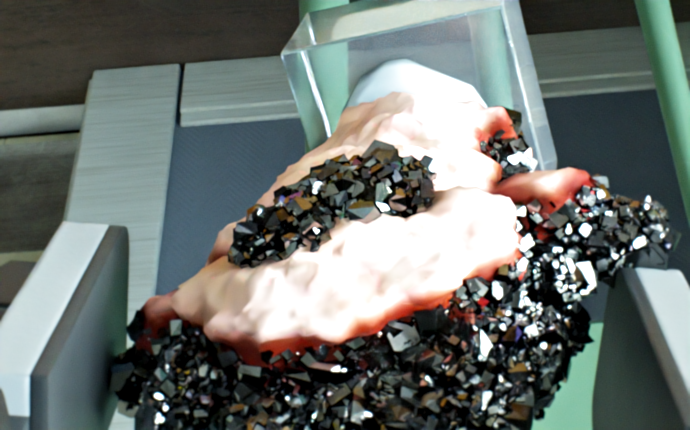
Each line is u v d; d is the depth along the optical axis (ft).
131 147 4.602
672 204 4.251
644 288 0.455
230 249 0.444
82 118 4.802
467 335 0.410
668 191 4.291
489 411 0.392
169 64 4.898
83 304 0.410
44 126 5.114
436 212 0.437
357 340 0.412
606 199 0.468
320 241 0.425
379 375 0.412
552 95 4.633
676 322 0.432
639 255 0.469
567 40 4.796
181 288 0.449
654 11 2.031
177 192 4.491
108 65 4.906
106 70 4.904
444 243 0.427
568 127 4.538
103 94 4.811
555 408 1.757
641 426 0.420
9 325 0.393
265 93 4.744
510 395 0.400
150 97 4.776
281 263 0.426
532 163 0.544
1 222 4.809
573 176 0.470
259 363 0.420
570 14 4.775
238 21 4.766
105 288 0.445
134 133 4.650
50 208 4.836
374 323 0.409
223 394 0.431
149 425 0.431
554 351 0.433
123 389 0.468
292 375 0.417
